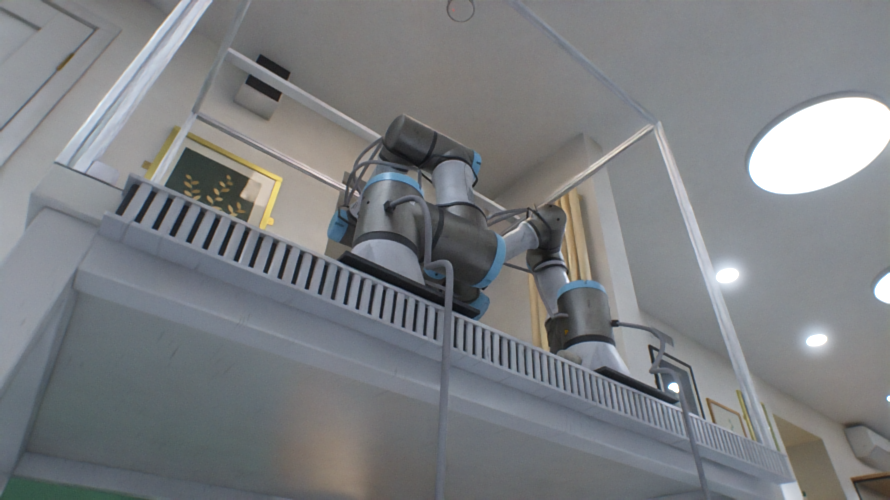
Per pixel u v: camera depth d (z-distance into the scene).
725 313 1.094
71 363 0.597
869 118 2.175
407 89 2.187
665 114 2.240
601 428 0.652
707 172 2.501
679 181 1.352
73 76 1.573
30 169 1.379
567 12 1.895
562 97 2.191
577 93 2.173
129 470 0.993
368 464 0.895
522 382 0.556
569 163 2.311
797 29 1.914
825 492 4.406
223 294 0.424
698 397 3.408
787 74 2.063
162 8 1.935
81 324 0.518
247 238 0.421
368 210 0.669
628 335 1.694
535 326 1.903
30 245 0.353
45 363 0.505
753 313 3.519
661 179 2.550
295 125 2.107
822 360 4.040
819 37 1.935
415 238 0.663
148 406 0.703
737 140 2.339
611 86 1.423
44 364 0.506
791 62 2.021
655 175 2.530
